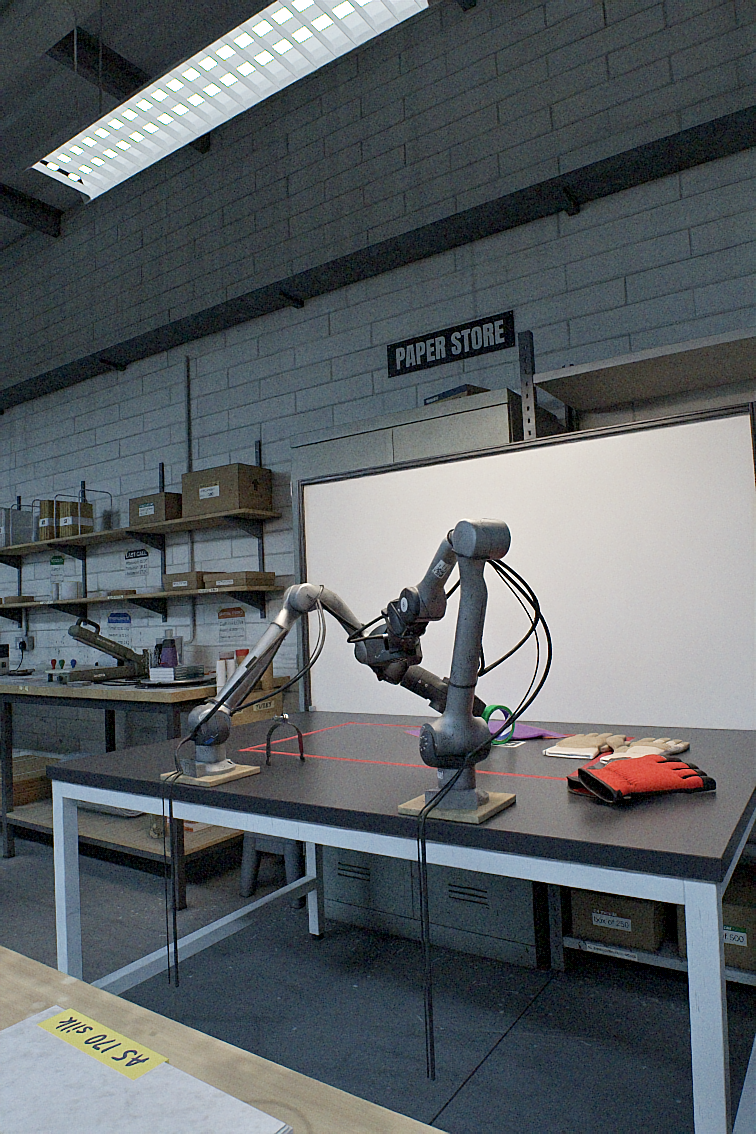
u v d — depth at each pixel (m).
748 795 1.220
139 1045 0.418
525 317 2.830
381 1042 1.867
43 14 2.620
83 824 3.258
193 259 3.923
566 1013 1.962
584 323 2.697
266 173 3.637
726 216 2.429
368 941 2.465
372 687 2.453
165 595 3.564
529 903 2.236
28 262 4.863
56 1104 0.366
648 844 1.000
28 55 2.814
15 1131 0.346
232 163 3.780
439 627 2.320
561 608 2.103
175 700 2.813
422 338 3.087
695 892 0.954
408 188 3.156
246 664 1.605
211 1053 0.448
